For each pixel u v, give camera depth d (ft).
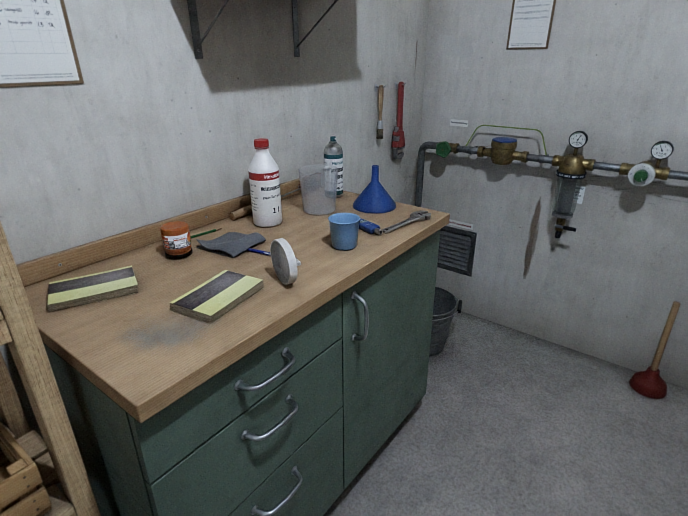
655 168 5.381
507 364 6.756
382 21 5.872
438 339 6.755
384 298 4.131
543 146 6.357
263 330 2.752
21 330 2.256
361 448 4.546
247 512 3.249
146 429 2.347
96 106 3.371
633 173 5.364
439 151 6.799
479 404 6.002
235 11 4.106
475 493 4.817
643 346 6.447
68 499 2.784
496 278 7.481
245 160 4.622
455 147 6.770
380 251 3.777
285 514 3.678
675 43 5.164
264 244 3.924
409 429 5.613
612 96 5.679
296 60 4.842
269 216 4.242
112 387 2.284
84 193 3.455
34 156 3.138
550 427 5.645
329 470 4.106
